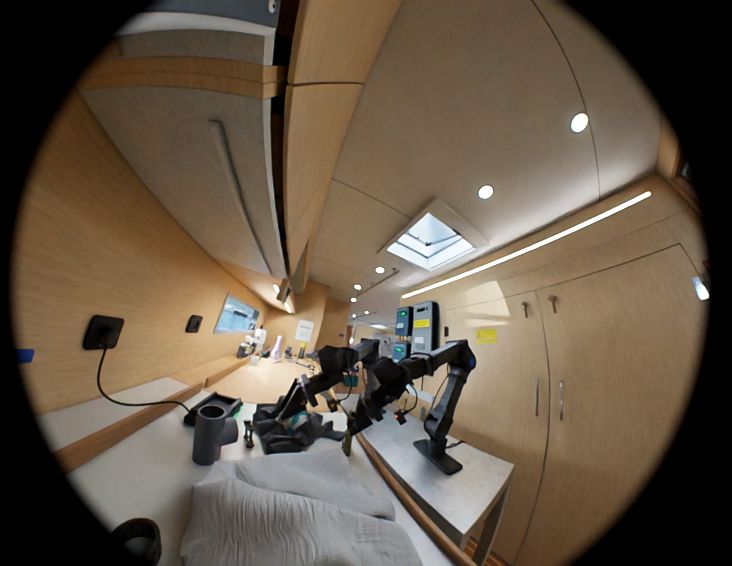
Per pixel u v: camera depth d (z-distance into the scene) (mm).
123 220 125
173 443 122
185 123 81
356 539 59
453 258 1066
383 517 97
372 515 95
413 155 502
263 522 55
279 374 837
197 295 456
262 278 645
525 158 344
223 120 92
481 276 968
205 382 375
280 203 252
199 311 484
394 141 465
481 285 951
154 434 109
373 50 169
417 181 610
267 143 131
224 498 64
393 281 1717
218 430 170
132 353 177
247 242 351
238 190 188
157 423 135
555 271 501
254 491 86
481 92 227
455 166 494
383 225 934
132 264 171
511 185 469
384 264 1396
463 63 174
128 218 135
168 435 130
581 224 372
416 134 422
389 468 283
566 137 196
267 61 53
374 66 237
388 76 260
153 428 118
